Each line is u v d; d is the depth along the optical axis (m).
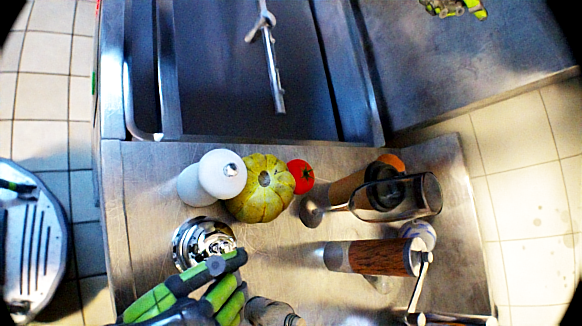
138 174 0.318
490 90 0.498
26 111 0.889
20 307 0.574
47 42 0.969
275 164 0.347
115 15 0.340
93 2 1.115
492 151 0.569
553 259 0.473
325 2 0.808
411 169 0.703
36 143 0.896
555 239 0.472
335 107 0.799
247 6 0.670
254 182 0.329
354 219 0.545
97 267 0.944
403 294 0.596
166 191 0.334
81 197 0.961
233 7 0.640
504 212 0.553
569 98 0.441
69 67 1.016
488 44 0.492
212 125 0.537
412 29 0.615
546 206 0.488
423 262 0.339
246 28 0.651
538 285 0.494
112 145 0.296
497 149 0.561
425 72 0.600
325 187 0.513
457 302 0.614
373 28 0.698
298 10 0.798
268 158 0.345
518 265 0.529
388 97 0.677
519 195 0.529
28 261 0.642
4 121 0.831
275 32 0.712
